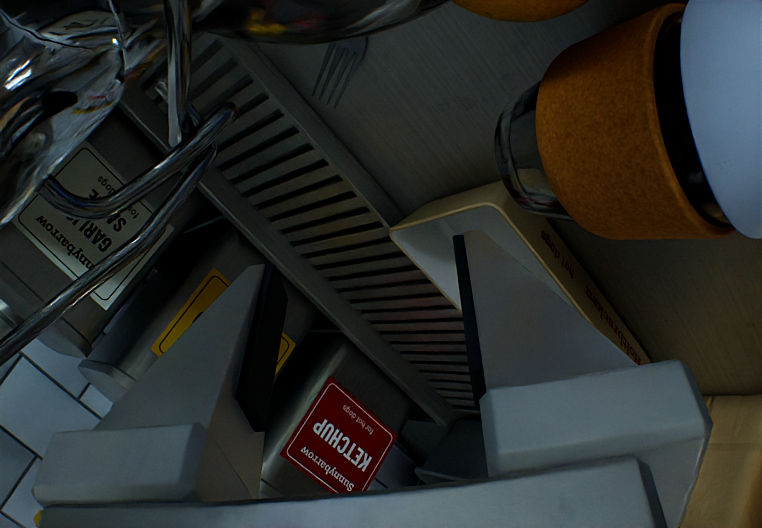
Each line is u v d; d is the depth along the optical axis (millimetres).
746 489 344
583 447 66
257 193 488
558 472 55
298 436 543
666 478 69
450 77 320
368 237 456
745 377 379
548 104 222
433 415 614
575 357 79
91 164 448
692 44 171
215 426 84
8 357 54
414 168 393
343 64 341
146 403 88
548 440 67
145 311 510
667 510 74
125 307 670
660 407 66
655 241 334
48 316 57
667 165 188
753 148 165
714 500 355
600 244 360
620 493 52
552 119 220
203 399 87
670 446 64
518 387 73
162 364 96
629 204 209
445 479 679
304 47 355
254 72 371
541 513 53
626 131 194
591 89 205
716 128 169
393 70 336
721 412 397
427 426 756
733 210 181
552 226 370
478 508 54
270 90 377
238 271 521
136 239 64
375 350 573
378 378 603
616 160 201
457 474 601
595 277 385
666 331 388
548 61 281
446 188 393
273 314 112
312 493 546
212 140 69
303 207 491
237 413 93
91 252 444
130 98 447
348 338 590
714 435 390
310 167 443
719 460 373
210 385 89
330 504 58
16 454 577
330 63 356
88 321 440
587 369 77
